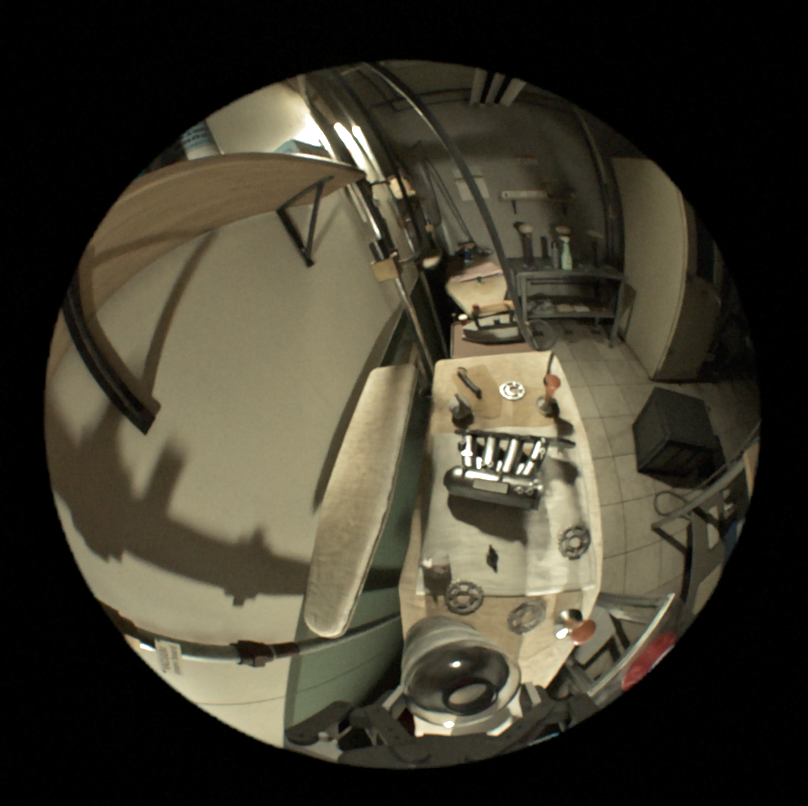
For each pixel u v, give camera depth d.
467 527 0.369
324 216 0.366
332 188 0.264
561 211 1.015
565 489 0.336
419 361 0.620
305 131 0.181
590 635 0.102
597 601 0.472
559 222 1.119
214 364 0.201
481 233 1.495
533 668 0.135
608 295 1.467
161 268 0.099
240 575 0.186
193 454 0.170
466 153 0.830
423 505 0.428
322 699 0.161
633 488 0.802
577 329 1.791
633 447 0.939
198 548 0.146
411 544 0.384
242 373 0.242
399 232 0.876
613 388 1.255
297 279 0.325
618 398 1.189
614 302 1.488
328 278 0.408
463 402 0.504
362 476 0.319
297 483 0.323
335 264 0.427
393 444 0.340
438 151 0.864
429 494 0.439
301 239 0.316
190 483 0.161
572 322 1.729
